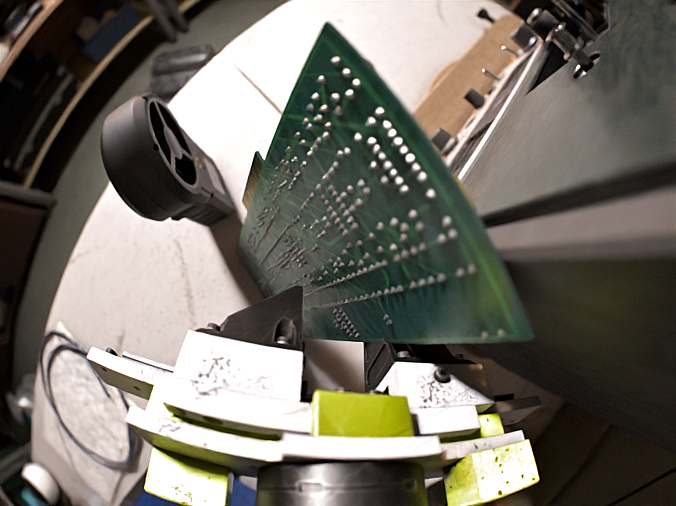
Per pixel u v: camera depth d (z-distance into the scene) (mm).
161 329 269
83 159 1014
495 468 67
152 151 121
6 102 724
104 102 1027
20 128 554
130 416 60
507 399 115
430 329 94
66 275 259
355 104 70
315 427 68
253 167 141
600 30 89
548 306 61
